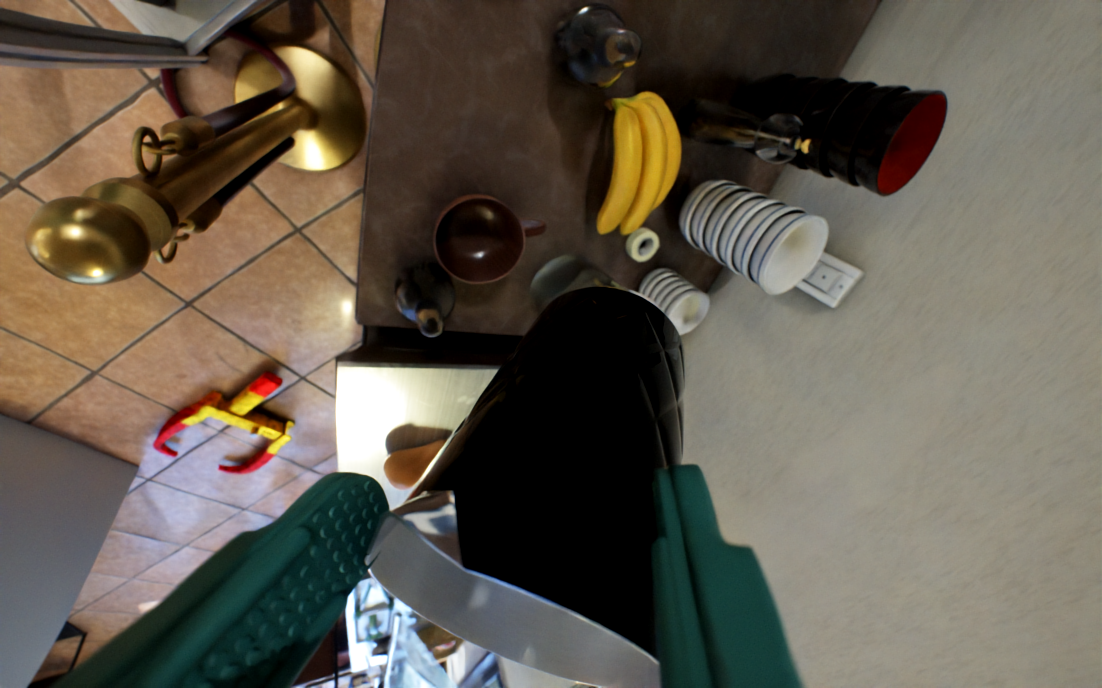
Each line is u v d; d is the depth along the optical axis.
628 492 0.086
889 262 0.488
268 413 1.347
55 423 0.996
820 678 0.514
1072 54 0.325
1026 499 0.350
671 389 0.133
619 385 0.114
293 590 0.068
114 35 0.438
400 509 0.072
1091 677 0.292
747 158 0.575
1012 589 0.349
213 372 1.151
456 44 0.332
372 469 0.584
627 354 0.129
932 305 0.443
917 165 0.371
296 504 0.078
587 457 0.089
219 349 1.115
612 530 0.077
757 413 0.655
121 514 1.316
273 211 0.955
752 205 0.456
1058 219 0.339
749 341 0.678
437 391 0.536
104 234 0.198
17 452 0.902
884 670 0.444
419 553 0.116
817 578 0.540
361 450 0.546
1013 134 0.370
